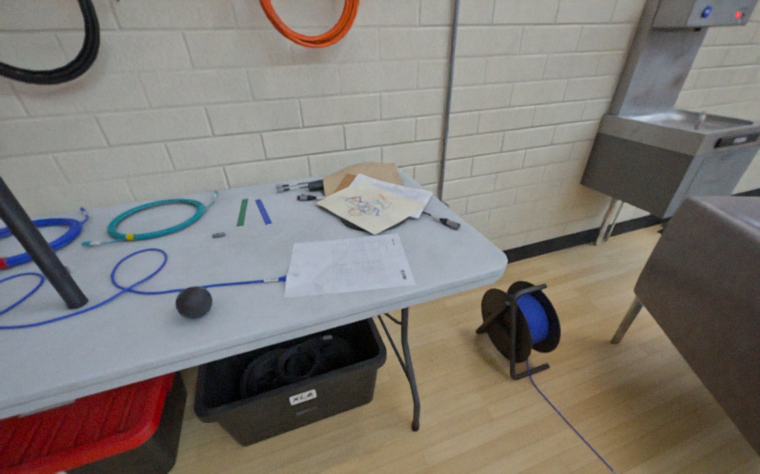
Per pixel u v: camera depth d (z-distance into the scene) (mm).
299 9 990
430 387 1278
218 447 1105
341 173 1147
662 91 1603
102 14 853
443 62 1222
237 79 1028
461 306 1661
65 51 865
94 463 872
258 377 1236
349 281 697
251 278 714
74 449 813
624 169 1581
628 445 1082
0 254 821
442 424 1155
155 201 1041
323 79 1112
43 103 902
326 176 1172
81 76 901
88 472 884
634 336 1471
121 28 879
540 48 1327
